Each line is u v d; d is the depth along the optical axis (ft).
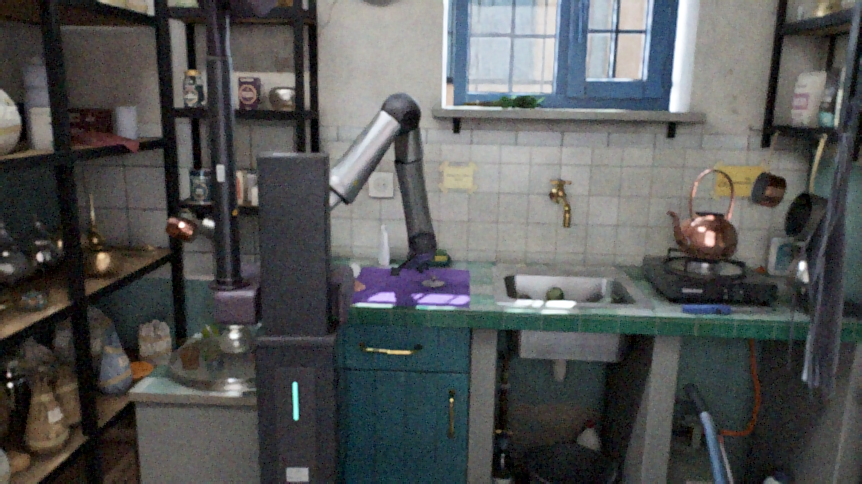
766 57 6.869
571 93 7.244
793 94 6.929
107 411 6.307
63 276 6.329
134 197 7.590
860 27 4.837
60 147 5.310
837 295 4.830
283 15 6.468
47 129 5.470
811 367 4.854
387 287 6.372
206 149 7.423
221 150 4.452
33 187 6.963
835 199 4.810
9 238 5.903
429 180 7.307
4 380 5.784
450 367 5.996
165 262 7.177
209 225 6.705
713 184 7.132
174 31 7.173
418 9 6.975
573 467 7.158
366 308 5.806
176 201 6.914
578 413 7.818
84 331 5.659
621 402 6.942
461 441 6.143
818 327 4.906
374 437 6.191
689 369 7.623
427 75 7.111
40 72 5.551
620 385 7.007
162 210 7.602
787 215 5.814
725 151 7.053
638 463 6.217
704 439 6.952
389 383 6.064
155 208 7.602
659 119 6.793
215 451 6.406
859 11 4.753
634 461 6.360
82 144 6.116
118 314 7.904
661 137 7.100
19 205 6.753
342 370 6.065
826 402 6.146
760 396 7.501
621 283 6.687
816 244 5.210
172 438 6.404
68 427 5.632
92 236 6.795
